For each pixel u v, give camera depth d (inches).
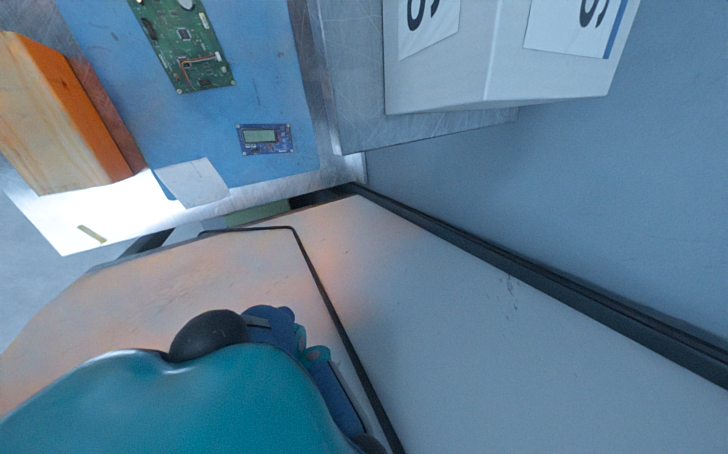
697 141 5.64
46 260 39.47
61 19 12.68
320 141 22.20
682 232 6.28
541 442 5.43
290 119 20.13
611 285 8.07
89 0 12.86
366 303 10.25
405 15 4.52
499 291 9.92
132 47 14.24
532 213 9.78
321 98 20.85
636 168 6.69
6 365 9.58
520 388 6.50
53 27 12.64
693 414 5.54
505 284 10.25
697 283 6.31
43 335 10.98
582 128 7.50
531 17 3.34
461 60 3.70
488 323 8.54
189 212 18.92
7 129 11.07
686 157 5.86
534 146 8.93
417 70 4.63
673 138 5.95
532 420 5.82
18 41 10.43
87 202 15.75
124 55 14.19
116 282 14.66
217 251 16.93
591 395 6.14
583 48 4.28
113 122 15.02
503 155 10.16
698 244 6.10
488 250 12.52
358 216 19.72
